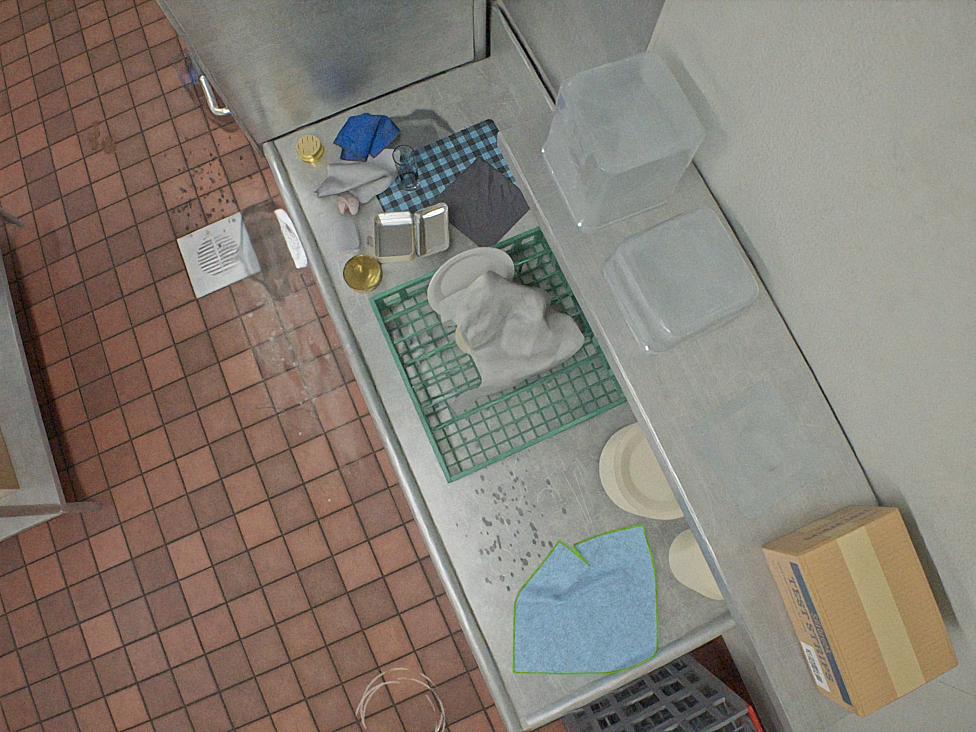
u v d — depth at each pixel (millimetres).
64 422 2322
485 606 1372
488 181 1585
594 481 1432
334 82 1515
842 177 691
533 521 1412
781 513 858
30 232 2495
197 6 1127
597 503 1421
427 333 1457
